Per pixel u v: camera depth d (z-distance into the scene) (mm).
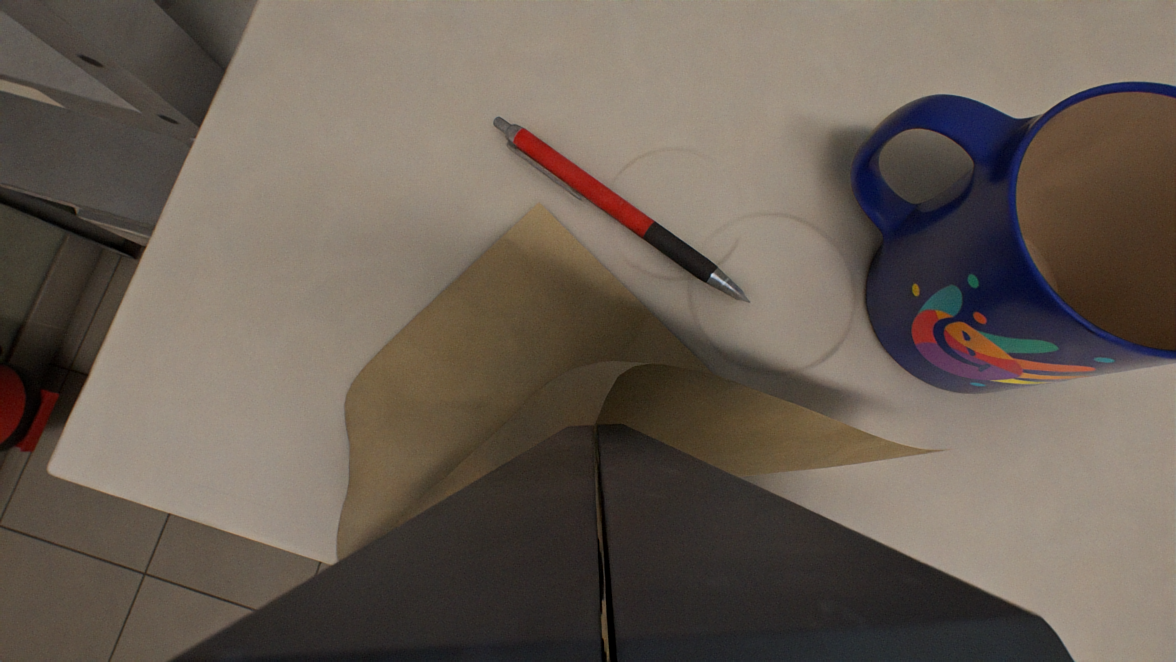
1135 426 256
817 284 271
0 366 998
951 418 258
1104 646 239
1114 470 252
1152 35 292
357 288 276
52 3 241
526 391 263
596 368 131
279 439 263
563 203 282
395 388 256
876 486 253
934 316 218
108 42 267
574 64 296
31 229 1102
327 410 265
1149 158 200
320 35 303
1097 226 232
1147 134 194
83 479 261
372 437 241
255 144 291
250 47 302
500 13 303
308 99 296
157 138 771
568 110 291
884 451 188
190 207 286
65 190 759
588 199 276
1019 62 291
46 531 1134
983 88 289
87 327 1212
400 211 283
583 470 81
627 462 85
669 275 274
